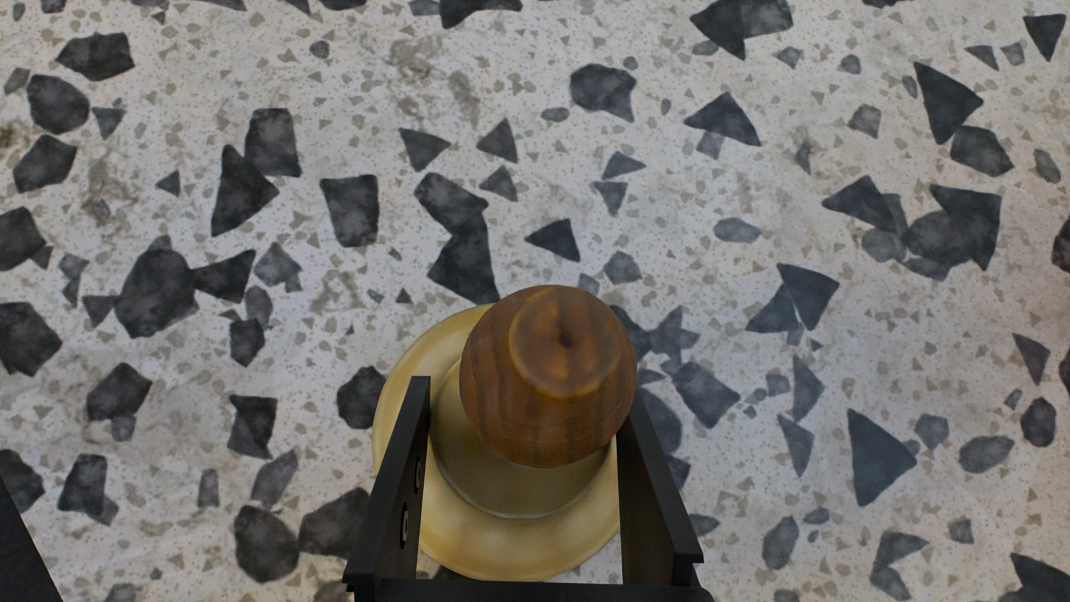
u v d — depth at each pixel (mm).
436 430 191
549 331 91
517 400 96
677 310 258
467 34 277
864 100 281
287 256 254
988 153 279
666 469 153
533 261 259
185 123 262
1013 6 294
